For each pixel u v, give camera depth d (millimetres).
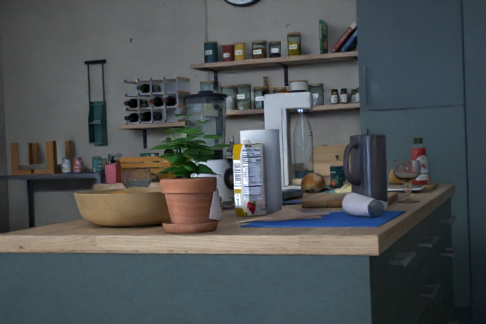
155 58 5706
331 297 1541
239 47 5287
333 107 5023
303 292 1560
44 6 6002
